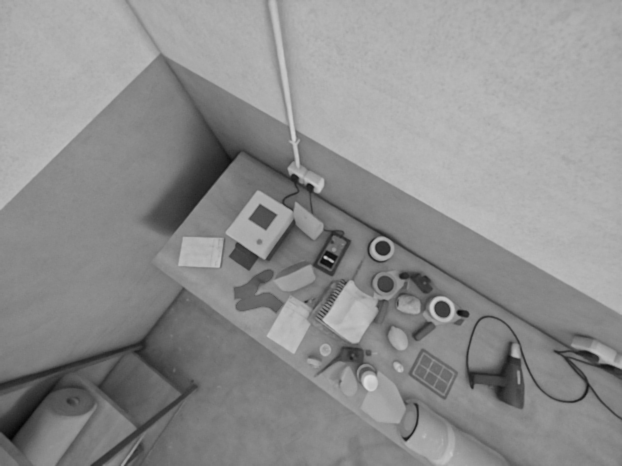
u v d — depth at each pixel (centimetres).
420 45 37.0
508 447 95.1
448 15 32.0
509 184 49.5
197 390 180.8
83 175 88.3
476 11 30.1
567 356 102.9
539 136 38.3
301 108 67.9
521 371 96.6
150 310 175.5
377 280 106.5
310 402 178.2
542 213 51.0
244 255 108.4
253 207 103.3
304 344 105.0
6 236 78.4
